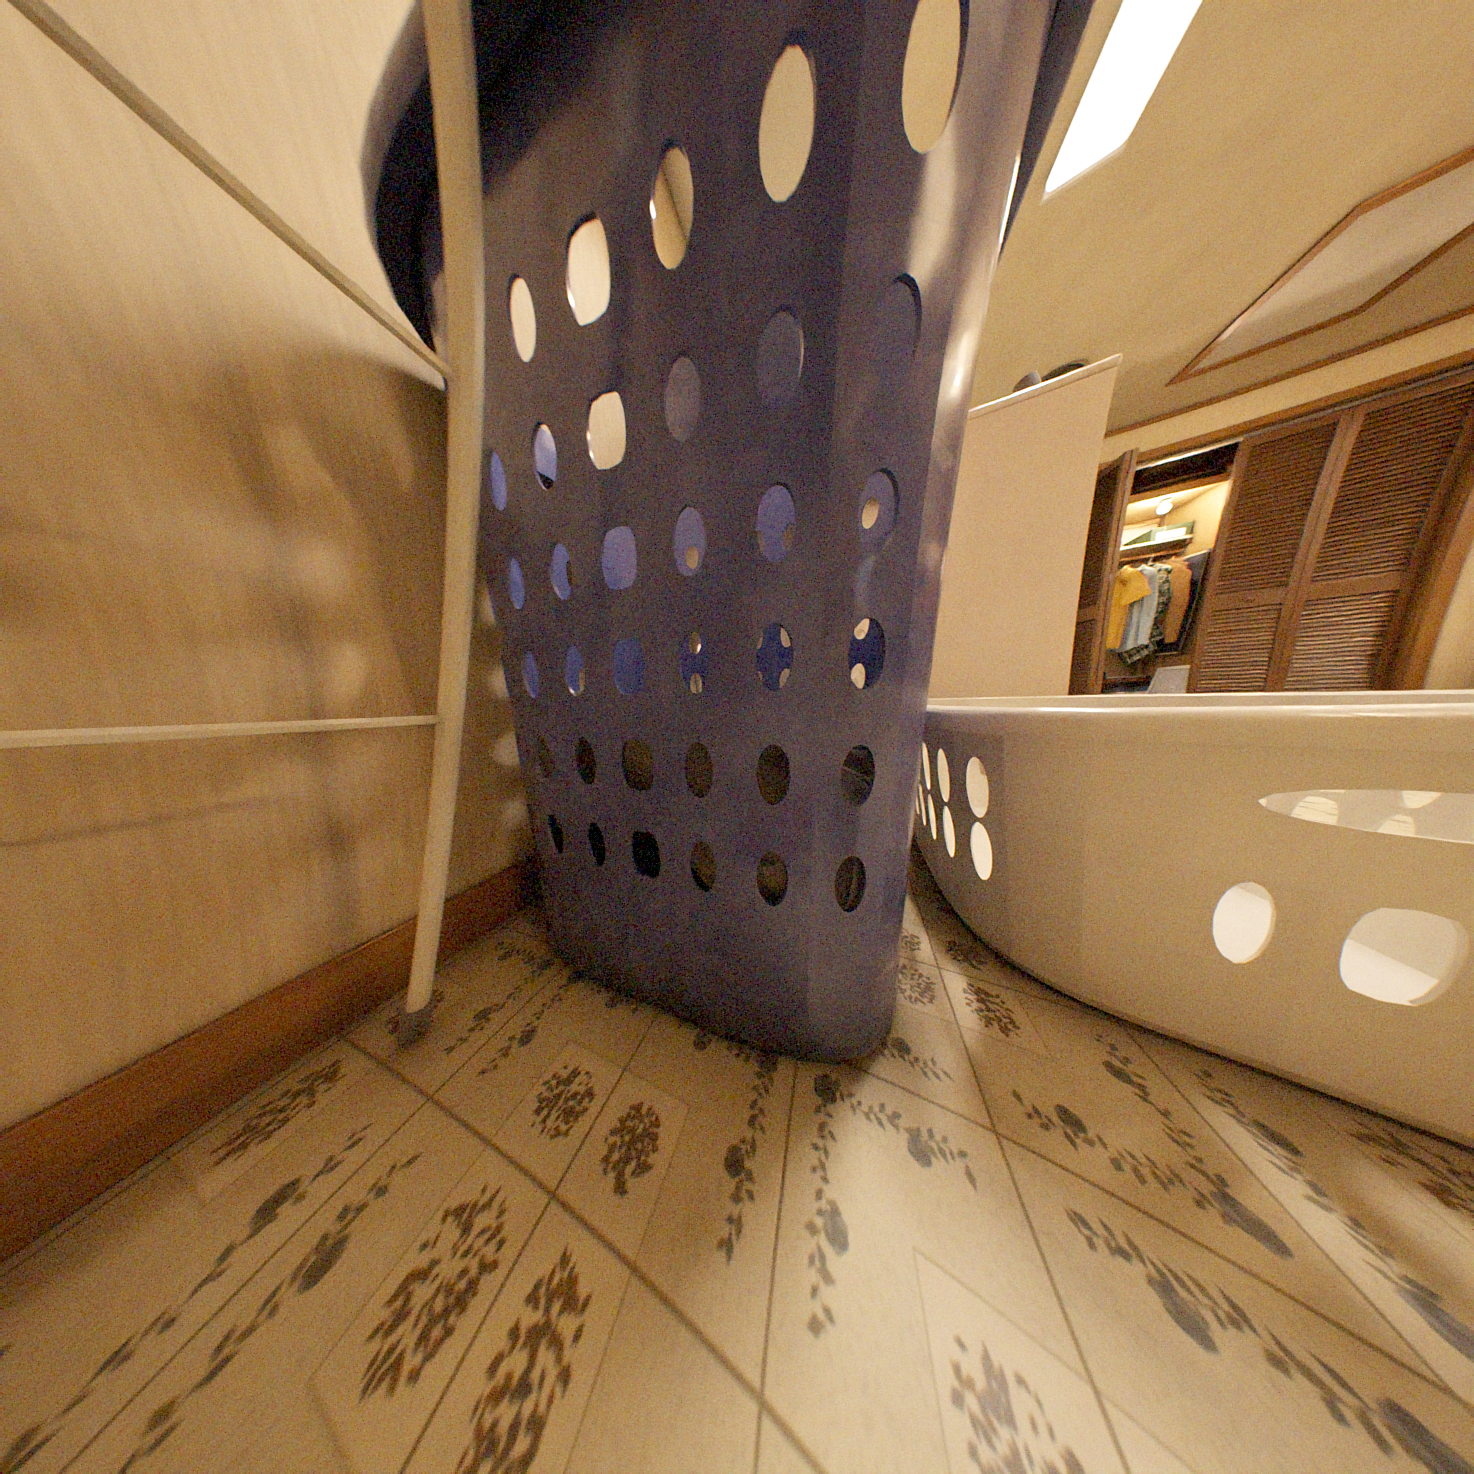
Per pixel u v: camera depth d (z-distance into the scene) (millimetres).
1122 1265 164
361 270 284
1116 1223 174
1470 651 2282
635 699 220
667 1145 191
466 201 152
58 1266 187
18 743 112
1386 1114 226
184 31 237
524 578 244
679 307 170
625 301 180
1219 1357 151
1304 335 2161
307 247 126
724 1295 151
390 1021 270
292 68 269
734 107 152
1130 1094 220
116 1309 172
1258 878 213
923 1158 187
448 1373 144
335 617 259
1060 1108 210
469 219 153
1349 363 2333
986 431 744
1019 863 276
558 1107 209
